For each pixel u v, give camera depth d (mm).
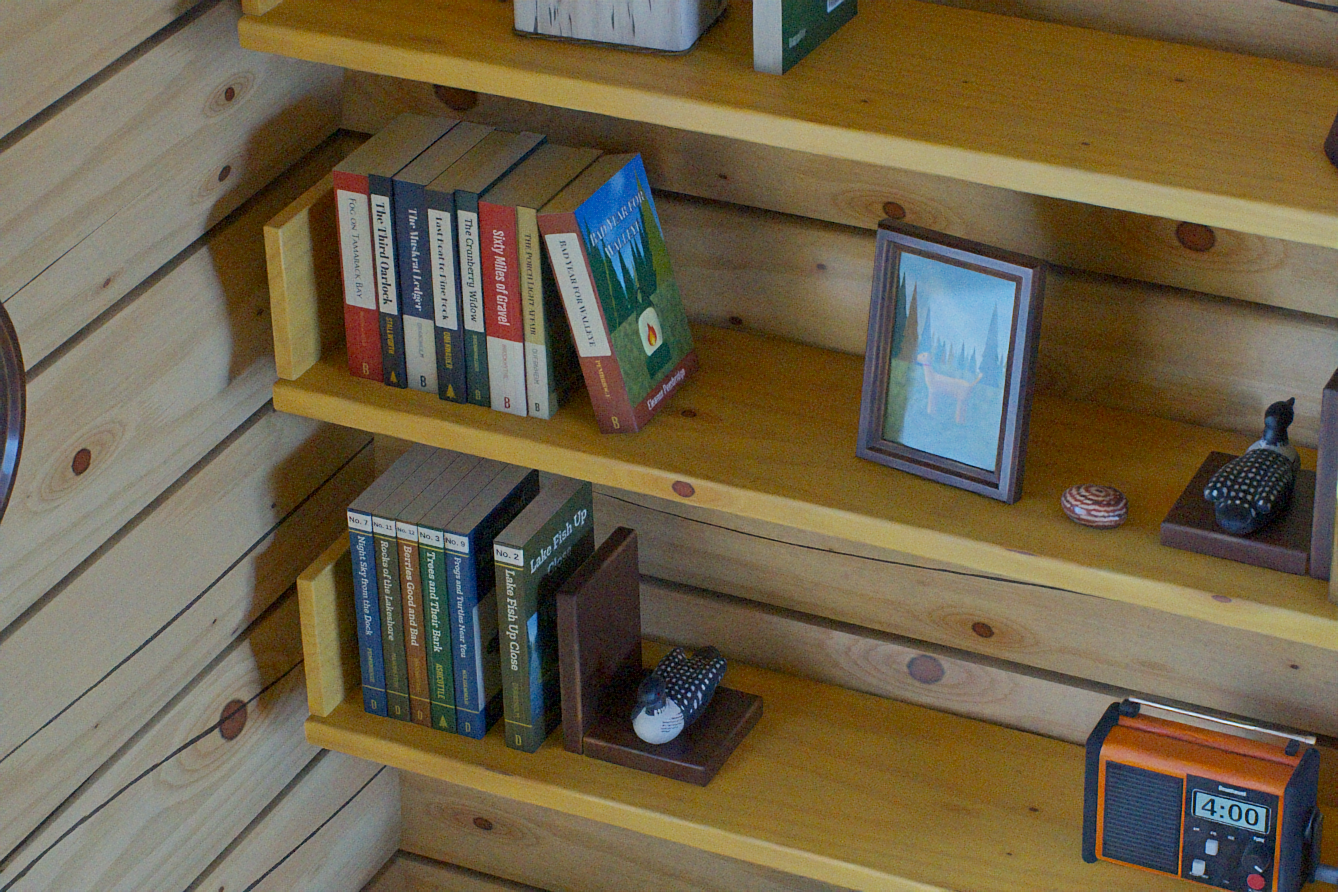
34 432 2570
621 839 3113
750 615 2955
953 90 2450
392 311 2694
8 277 2485
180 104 2650
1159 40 2535
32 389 2575
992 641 2850
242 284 2785
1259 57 2486
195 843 2896
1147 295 2646
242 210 2801
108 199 2580
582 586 2778
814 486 2587
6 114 2466
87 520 2649
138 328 2676
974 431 2562
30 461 2565
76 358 2617
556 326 2660
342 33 2559
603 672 2844
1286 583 2459
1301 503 2511
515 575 2765
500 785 2831
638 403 2645
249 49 2595
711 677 2845
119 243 2608
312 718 2897
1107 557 2494
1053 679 2855
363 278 2695
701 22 2525
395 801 3201
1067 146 2370
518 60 2511
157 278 2706
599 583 2802
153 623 2758
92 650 2692
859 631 2920
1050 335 2681
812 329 2767
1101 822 2678
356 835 3144
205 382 2754
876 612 2887
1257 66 2471
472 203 2613
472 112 2819
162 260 2696
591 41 2524
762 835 2746
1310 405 2608
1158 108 2417
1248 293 2604
